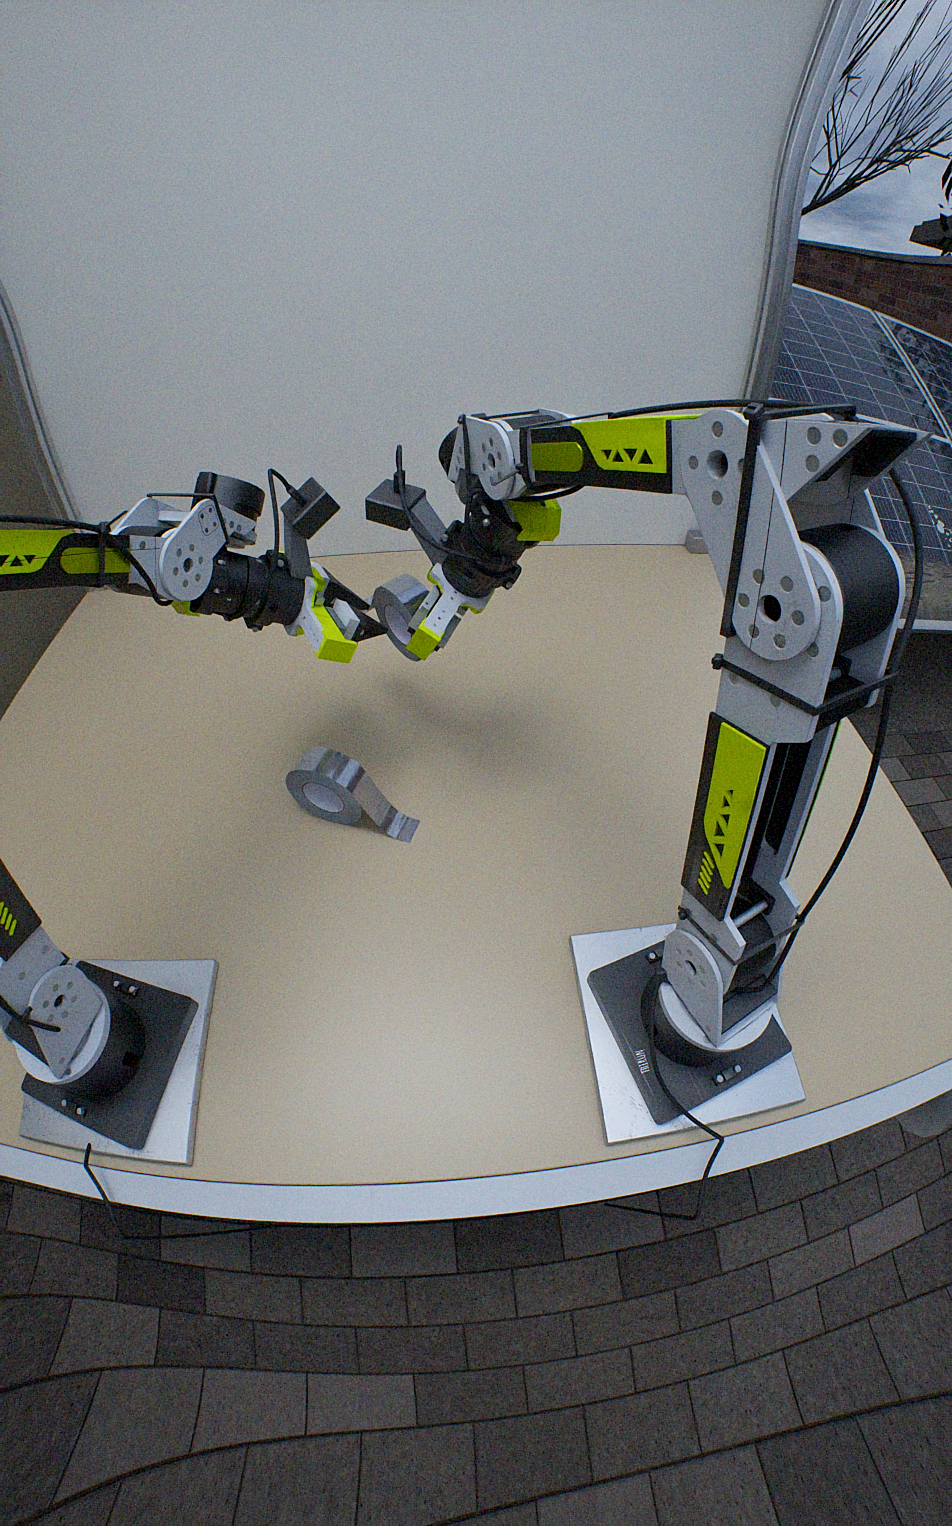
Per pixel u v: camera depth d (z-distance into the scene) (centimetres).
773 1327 69.2
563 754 68.8
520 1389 65.5
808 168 50.4
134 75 42.6
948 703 187.4
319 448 87.1
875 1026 45.4
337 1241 84.7
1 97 43.4
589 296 72.2
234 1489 56.0
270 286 66.1
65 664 81.4
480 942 52.3
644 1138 40.5
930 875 56.4
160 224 53.9
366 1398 63.5
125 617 90.1
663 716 73.6
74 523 27.0
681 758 68.5
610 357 79.8
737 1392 62.4
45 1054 31.6
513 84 45.9
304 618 49.3
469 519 41.2
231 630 86.5
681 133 50.3
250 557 46.2
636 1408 62.0
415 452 89.7
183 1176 37.0
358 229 61.5
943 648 212.7
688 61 44.9
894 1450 58.6
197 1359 65.0
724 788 27.1
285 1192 37.3
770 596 21.2
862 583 18.9
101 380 71.0
